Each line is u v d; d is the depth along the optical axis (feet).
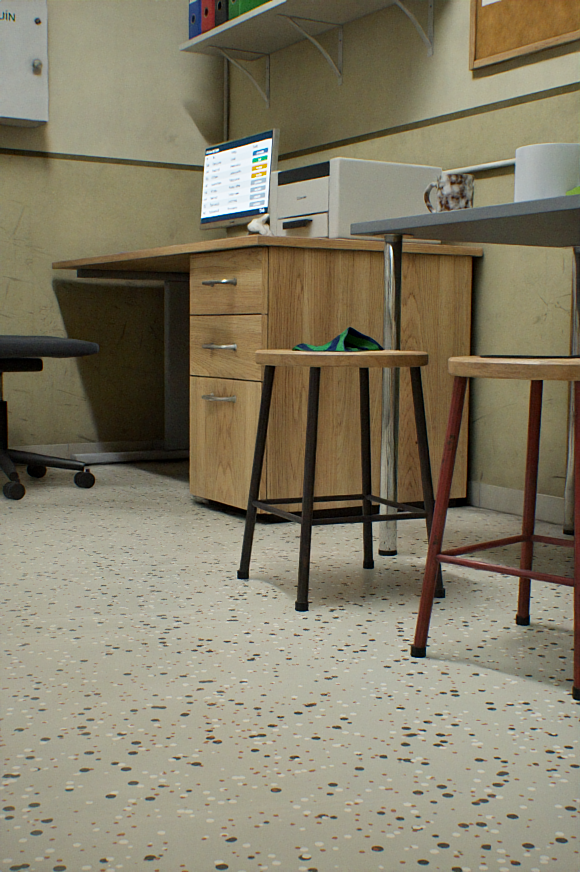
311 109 12.981
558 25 9.582
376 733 4.701
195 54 14.400
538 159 6.834
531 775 4.272
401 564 8.105
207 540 8.952
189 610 6.723
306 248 9.610
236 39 13.016
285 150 13.502
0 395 11.651
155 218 14.324
